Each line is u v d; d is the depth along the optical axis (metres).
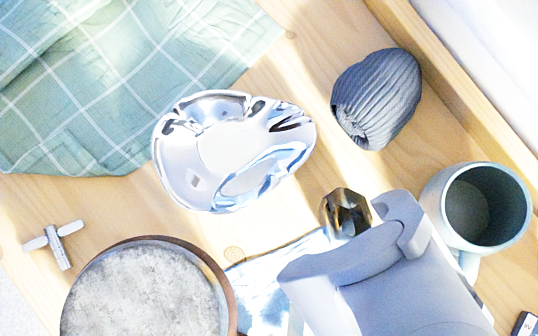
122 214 0.689
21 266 0.682
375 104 0.636
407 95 0.648
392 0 0.664
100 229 0.687
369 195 0.693
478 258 0.607
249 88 0.705
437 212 0.602
